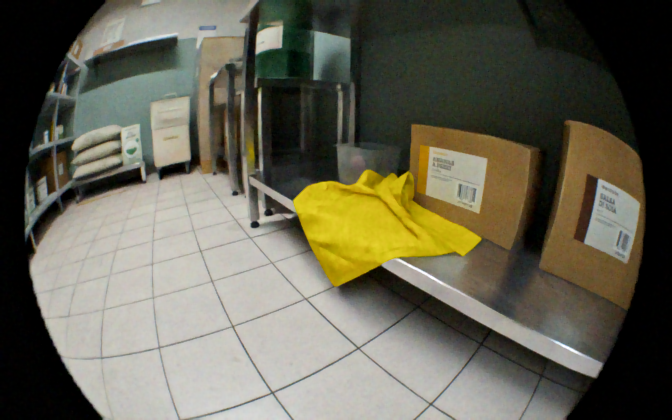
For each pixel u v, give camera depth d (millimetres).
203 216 1069
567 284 255
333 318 537
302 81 966
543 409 181
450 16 559
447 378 354
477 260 361
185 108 1681
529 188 348
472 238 418
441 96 798
